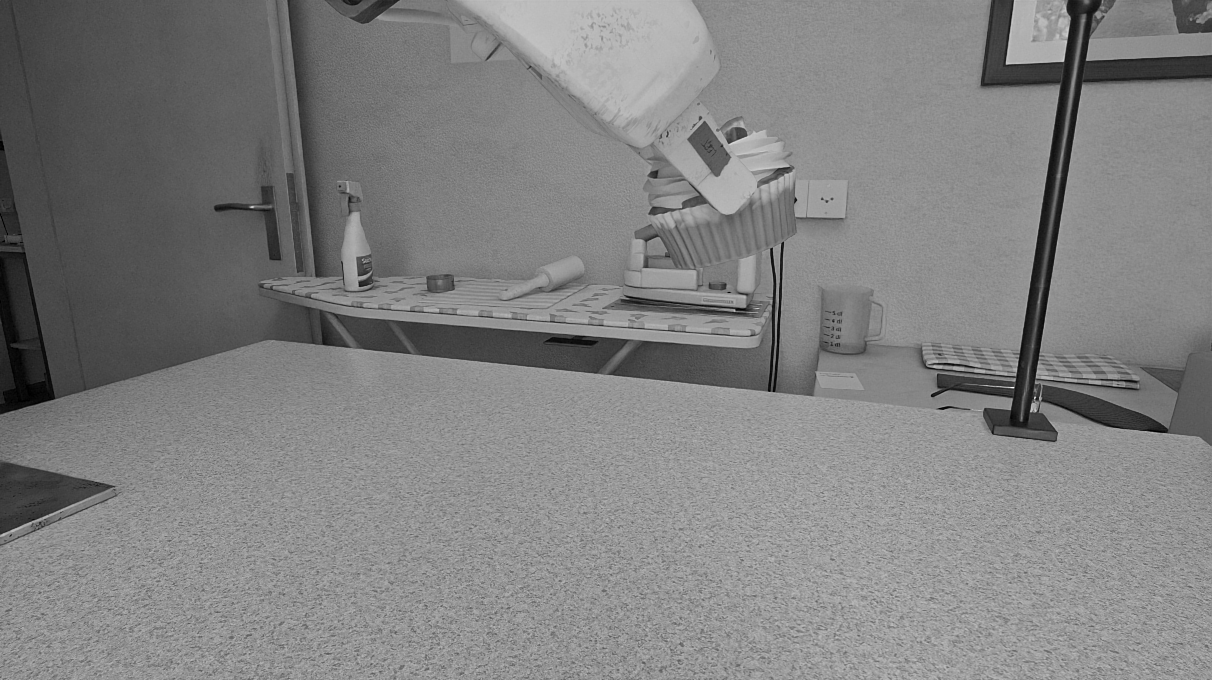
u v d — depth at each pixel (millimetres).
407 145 1690
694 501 575
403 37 1627
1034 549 501
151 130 1742
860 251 1402
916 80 1300
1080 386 1139
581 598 443
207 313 1818
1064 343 1319
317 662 385
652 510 559
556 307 1238
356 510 559
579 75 184
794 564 482
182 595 446
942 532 525
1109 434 724
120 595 446
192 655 390
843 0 1310
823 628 414
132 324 1937
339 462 652
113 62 1737
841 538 516
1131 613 428
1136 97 1196
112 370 2015
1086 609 432
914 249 1368
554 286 1370
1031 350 710
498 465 646
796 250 1443
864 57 1320
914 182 1341
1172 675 375
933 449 684
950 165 1314
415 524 536
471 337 1756
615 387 883
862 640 403
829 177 1389
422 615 426
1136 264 1252
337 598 443
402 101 1667
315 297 1365
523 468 639
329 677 373
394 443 698
